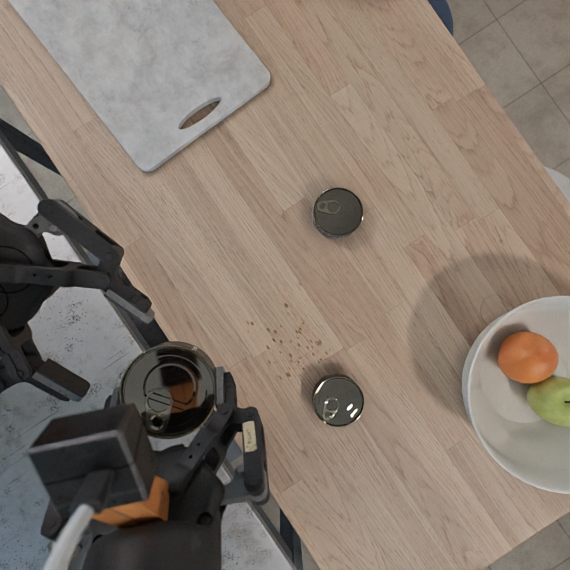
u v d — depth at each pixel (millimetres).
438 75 597
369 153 591
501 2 1550
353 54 598
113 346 548
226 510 539
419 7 601
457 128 593
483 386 572
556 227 587
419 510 567
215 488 226
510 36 1544
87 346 548
